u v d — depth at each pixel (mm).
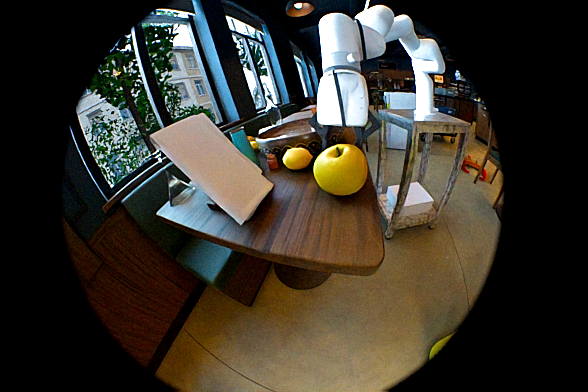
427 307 386
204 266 517
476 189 685
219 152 236
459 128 321
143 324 394
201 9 522
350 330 486
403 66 4401
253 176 250
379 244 141
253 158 376
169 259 665
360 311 548
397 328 391
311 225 198
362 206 196
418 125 393
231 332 595
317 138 335
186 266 537
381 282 627
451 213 707
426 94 383
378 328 438
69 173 186
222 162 234
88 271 223
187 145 210
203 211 307
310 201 239
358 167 178
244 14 1048
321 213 210
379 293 583
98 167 379
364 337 430
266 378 357
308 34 2884
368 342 401
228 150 244
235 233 224
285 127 565
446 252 539
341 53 167
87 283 197
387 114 576
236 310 715
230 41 929
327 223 192
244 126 1150
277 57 1839
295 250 172
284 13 1663
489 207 478
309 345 480
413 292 493
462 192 771
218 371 384
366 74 5701
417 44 225
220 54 876
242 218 208
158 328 466
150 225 505
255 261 722
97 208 326
